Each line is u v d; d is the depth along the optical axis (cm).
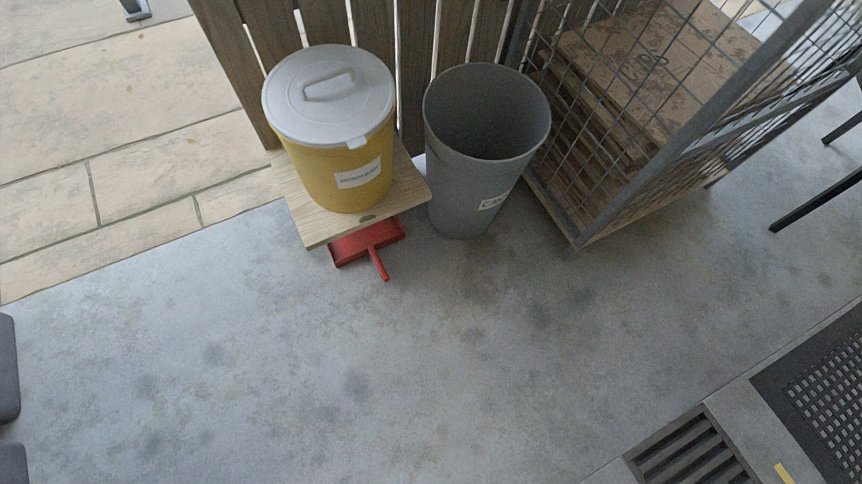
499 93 97.4
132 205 125.0
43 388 101.7
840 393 106.9
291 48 76.4
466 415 102.2
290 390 103.4
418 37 88.5
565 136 105.7
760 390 106.9
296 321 111.1
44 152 132.2
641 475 97.6
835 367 109.8
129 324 109.2
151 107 141.9
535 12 98.9
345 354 107.8
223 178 130.3
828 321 116.0
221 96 145.2
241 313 111.5
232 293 113.9
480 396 104.3
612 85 91.8
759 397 106.4
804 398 106.6
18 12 160.6
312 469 96.0
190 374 104.3
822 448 100.9
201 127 138.8
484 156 117.6
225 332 109.2
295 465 96.2
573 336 111.8
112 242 119.5
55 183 127.5
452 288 116.7
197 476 94.6
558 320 113.6
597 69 93.9
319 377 105.0
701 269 121.8
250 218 124.3
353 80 69.2
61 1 163.9
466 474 96.6
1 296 111.7
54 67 148.4
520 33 97.2
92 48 153.0
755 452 100.7
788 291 119.6
